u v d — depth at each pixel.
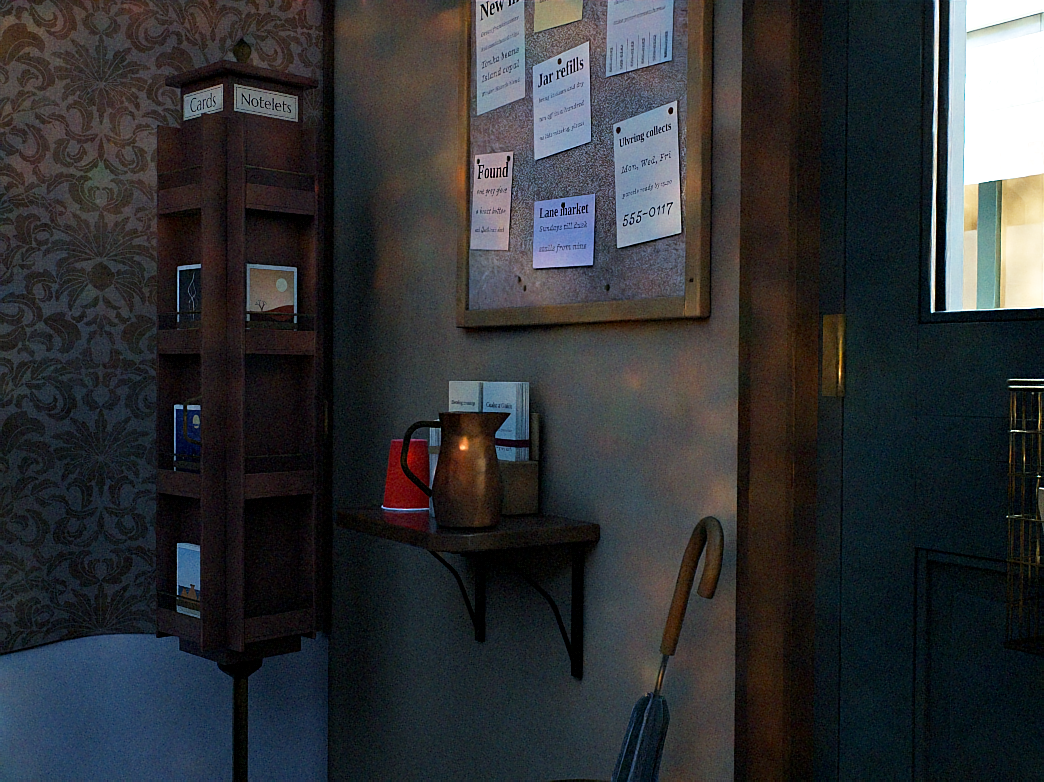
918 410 1.392
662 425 1.705
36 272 2.292
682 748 1.673
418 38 2.291
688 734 1.663
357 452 2.517
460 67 2.118
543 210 1.918
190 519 2.171
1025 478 1.278
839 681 1.495
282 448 2.168
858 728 1.466
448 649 2.207
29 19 2.277
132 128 2.388
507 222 2.008
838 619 1.492
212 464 2.068
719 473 1.609
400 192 2.354
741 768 1.542
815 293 1.512
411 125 2.316
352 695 2.542
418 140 2.293
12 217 2.266
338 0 2.584
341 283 2.578
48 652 2.323
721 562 1.496
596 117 1.808
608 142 1.784
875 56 1.440
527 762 1.994
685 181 1.643
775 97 1.500
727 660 1.598
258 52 2.524
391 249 2.386
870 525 1.450
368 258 2.471
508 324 1.995
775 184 1.502
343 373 2.571
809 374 1.509
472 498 1.733
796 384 1.497
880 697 1.438
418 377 2.297
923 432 1.386
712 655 1.622
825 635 1.509
